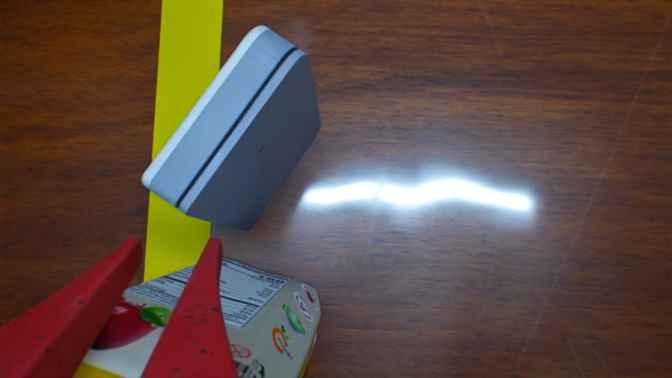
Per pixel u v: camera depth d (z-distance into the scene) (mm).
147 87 364
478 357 340
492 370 339
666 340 339
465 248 348
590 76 358
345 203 352
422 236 349
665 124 353
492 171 353
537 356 340
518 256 346
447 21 364
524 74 359
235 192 262
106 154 359
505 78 359
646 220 347
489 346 341
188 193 213
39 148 361
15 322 123
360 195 353
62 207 356
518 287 344
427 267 347
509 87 358
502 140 355
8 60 368
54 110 363
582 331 341
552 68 359
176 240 352
